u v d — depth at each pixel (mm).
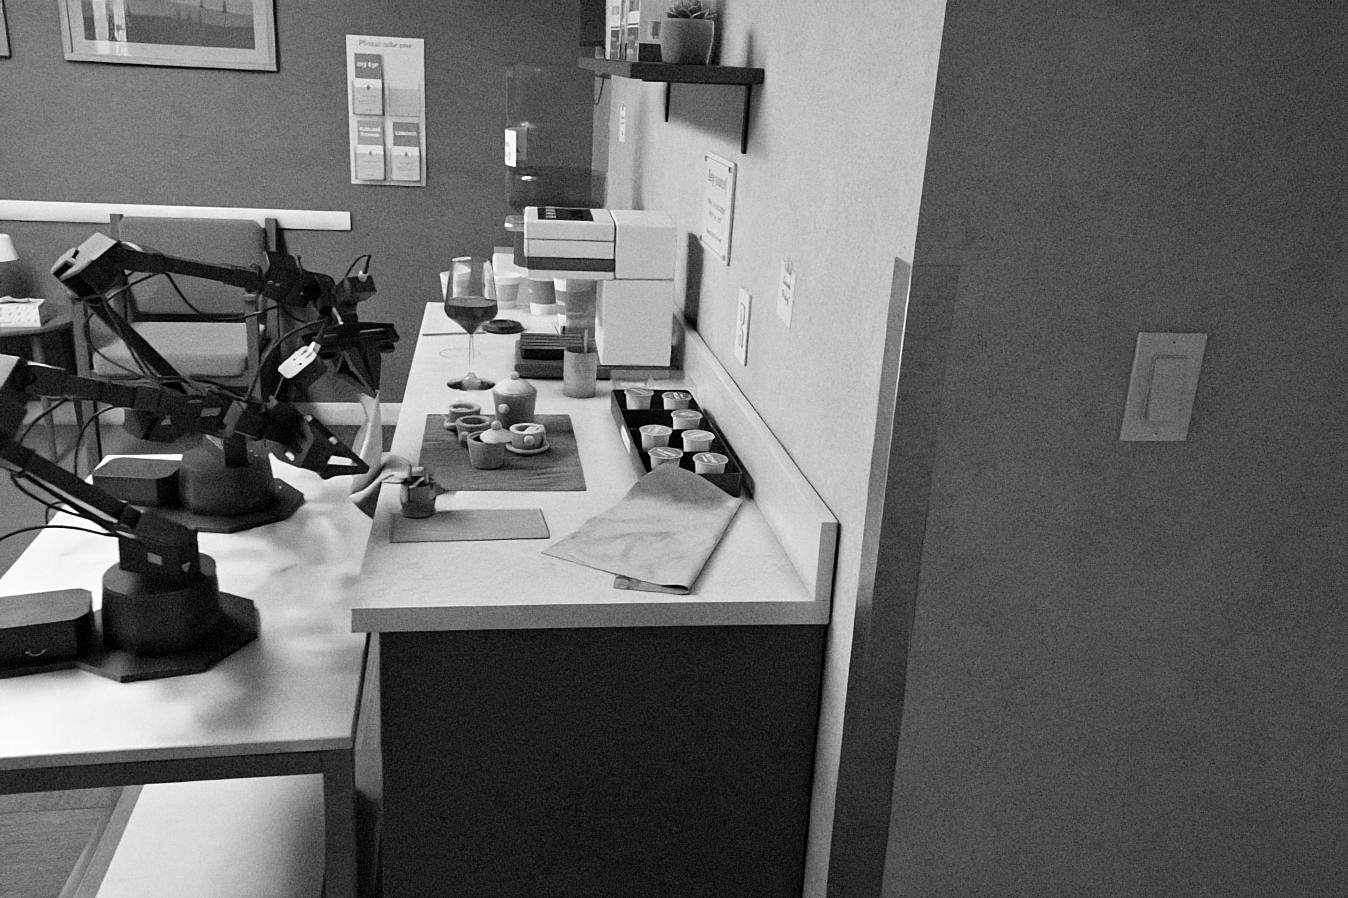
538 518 1510
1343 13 1063
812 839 1410
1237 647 1260
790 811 1414
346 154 4328
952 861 1303
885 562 1178
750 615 1317
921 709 1238
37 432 4399
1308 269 1135
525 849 1385
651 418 1893
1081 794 1296
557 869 1399
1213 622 1247
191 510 1687
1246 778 1314
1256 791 1320
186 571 1320
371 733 2578
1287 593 1246
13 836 2224
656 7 1935
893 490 1154
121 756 1150
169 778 1167
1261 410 1176
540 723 1336
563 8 4262
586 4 3848
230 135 4262
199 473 1667
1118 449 1171
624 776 1371
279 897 1640
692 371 2103
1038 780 1283
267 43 4171
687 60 1738
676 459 1635
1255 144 1090
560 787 1365
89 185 4259
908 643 1210
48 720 1192
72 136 4202
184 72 4180
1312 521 1222
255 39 4163
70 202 4269
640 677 1334
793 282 1500
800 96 1483
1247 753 1303
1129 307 1125
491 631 1293
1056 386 1142
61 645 1289
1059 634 1230
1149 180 1089
